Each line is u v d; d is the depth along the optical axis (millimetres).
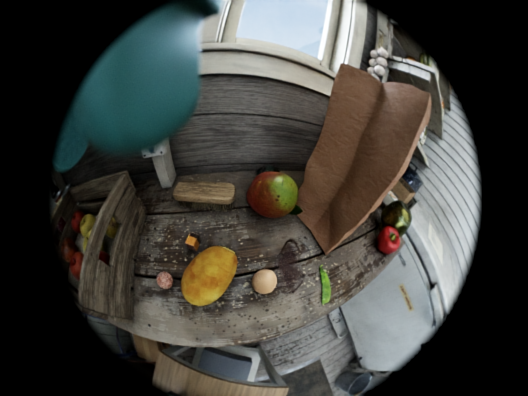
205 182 315
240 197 363
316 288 213
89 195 134
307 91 328
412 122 71
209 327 135
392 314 286
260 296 195
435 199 414
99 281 52
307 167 268
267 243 278
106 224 105
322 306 185
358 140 170
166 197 314
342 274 236
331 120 189
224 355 351
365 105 133
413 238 311
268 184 230
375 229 350
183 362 120
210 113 317
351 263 257
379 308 390
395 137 105
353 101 141
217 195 290
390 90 84
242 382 111
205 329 131
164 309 131
